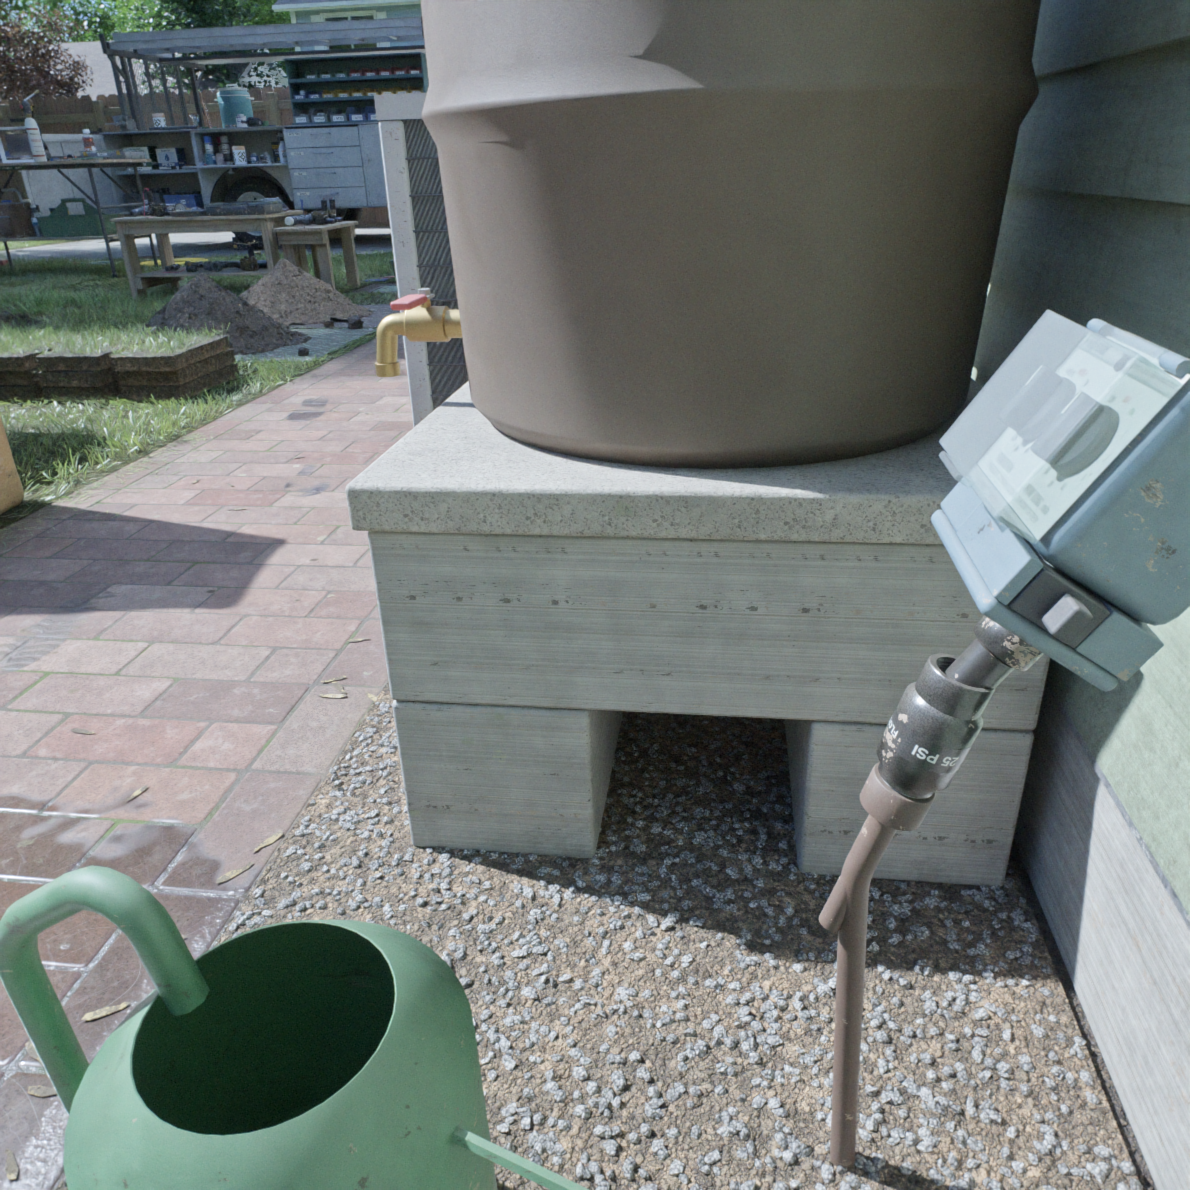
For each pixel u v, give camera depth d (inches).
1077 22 32.60
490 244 31.17
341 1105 16.80
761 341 28.68
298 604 59.46
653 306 28.62
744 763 42.20
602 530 30.28
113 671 52.13
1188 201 24.06
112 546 69.73
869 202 27.31
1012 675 30.95
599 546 30.96
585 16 25.70
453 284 69.84
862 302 28.69
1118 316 28.28
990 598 15.78
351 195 310.94
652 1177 25.31
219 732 46.15
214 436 97.82
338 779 42.16
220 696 49.32
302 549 68.02
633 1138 26.16
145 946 18.28
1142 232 27.65
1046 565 15.66
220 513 75.73
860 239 27.74
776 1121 26.63
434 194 67.00
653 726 45.26
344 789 41.41
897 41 25.52
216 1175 15.95
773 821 38.43
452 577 32.21
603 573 31.37
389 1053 17.77
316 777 42.49
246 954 22.38
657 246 27.77
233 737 45.71
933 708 18.64
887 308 29.13
